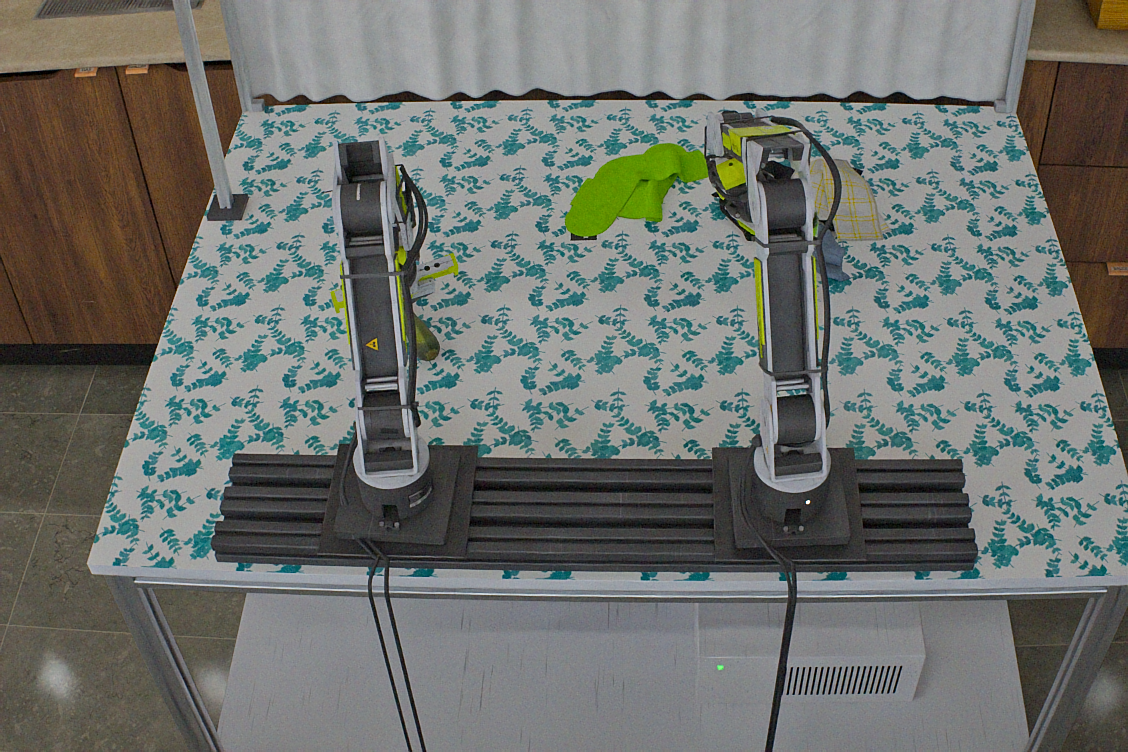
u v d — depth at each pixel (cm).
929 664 238.9
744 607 232.0
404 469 173.5
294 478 186.0
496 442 194.3
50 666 270.1
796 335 170.9
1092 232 283.4
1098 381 198.6
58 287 305.6
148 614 190.4
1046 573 175.0
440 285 217.5
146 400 202.0
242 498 184.0
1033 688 260.2
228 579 181.1
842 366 202.5
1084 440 190.7
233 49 243.4
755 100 264.9
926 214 226.3
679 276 217.2
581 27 241.8
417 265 204.9
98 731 259.4
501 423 196.8
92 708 263.1
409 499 175.4
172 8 271.1
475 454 186.7
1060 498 183.6
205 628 276.8
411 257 167.6
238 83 248.5
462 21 243.2
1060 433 191.8
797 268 169.0
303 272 220.8
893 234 222.9
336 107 252.8
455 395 200.9
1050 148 268.9
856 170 234.5
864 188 227.9
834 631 227.8
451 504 179.3
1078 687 196.5
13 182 284.3
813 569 176.3
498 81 253.3
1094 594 178.7
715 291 214.5
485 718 234.8
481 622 248.9
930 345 205.0
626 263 219.7
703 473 183.9
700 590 178.2
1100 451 189.1
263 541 178.0
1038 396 197.0
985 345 204.6
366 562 178.8
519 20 242.0
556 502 181.6
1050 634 268.8
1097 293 295.3
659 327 209.4
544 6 241.6
